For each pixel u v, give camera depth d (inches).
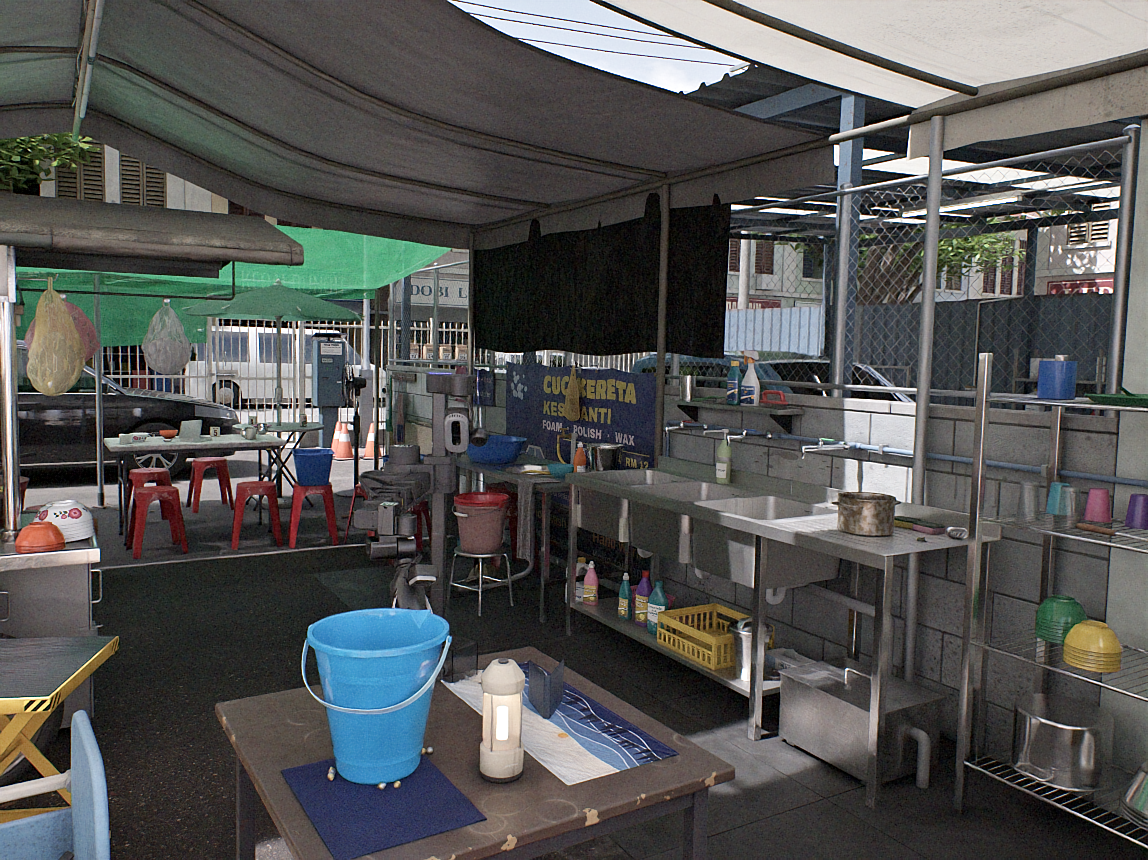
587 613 176.20
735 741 134.01
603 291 213.56
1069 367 109.44
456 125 166.47
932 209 132.98
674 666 165.50
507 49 123.50
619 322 208.91
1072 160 271.99
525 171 194.58
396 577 70.57
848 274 160.75
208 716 139.03
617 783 60.08
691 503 147.10
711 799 116.39
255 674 157.02
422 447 315.08
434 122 163.53
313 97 165.15
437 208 246.12
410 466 92.06
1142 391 111.42
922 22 104.45
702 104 137.34
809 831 109.15
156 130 223.40
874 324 457.14
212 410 383.53
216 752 126.90
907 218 372.23
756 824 110.47
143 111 210.76
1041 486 123.19
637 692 152.41
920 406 135.37
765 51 116.89
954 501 134.85
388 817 54.88
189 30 153.59
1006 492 127.49
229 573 225.81
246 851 71.85
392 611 65.15
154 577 220.42
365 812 55.41
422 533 279.76
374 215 262.86
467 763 62.48
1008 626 127.64
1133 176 113.27
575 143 169.73
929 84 126.85
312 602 201.76
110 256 152.79
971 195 320.01
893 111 207.92
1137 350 111.83
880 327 454.00
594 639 179.97
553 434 239.61
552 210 232.24
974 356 407.40
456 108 153.48
